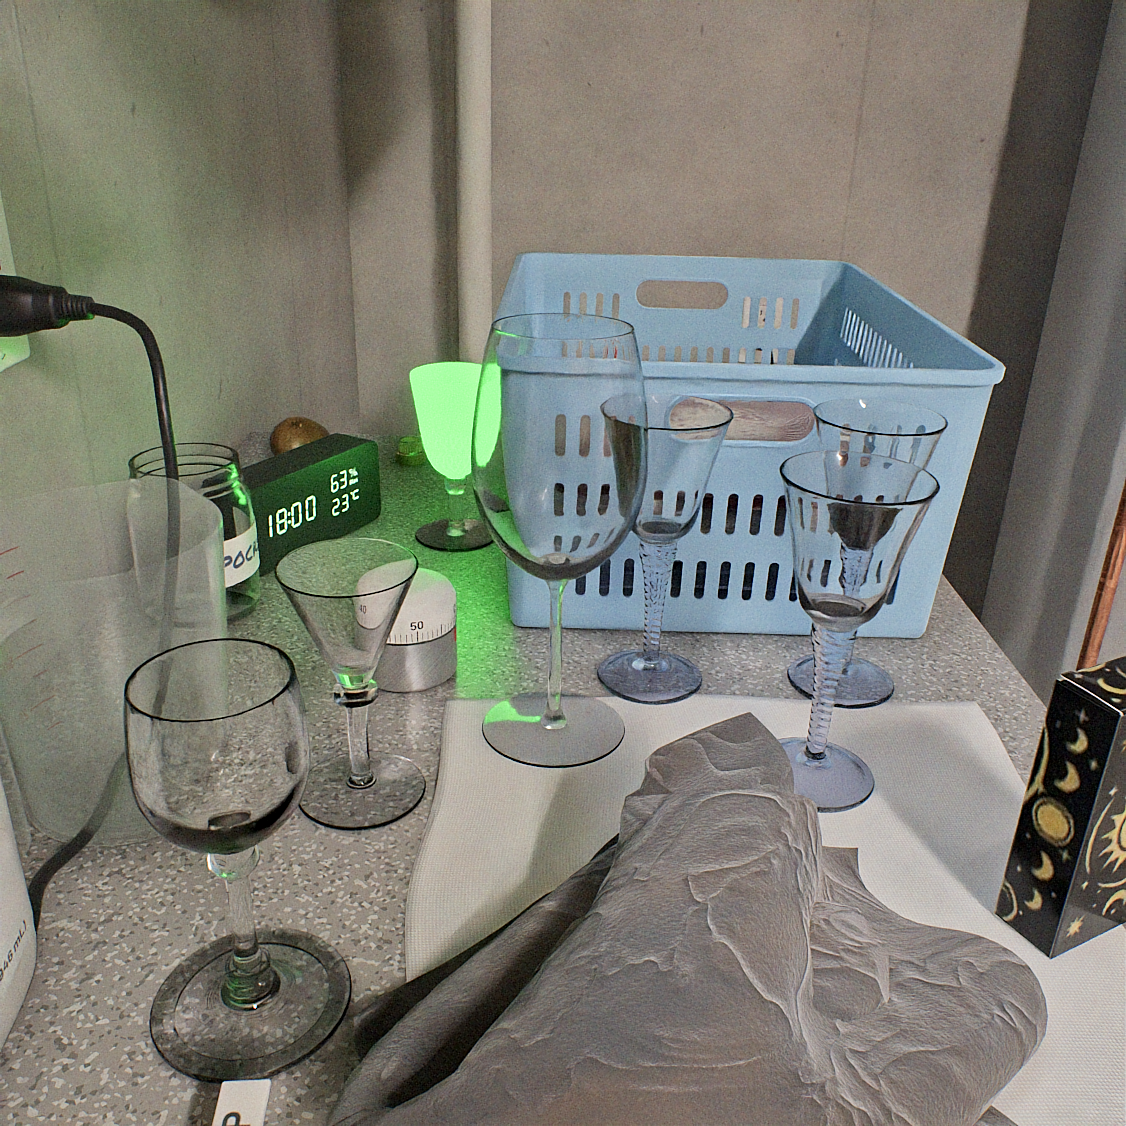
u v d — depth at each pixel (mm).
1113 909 467
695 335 1034
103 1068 396
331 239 1494
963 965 423
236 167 1042
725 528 728
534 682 657
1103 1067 407
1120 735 410
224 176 1005
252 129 1094
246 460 1017
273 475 780
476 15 1354
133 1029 413
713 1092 331
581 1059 329
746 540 684
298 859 504
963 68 1534
